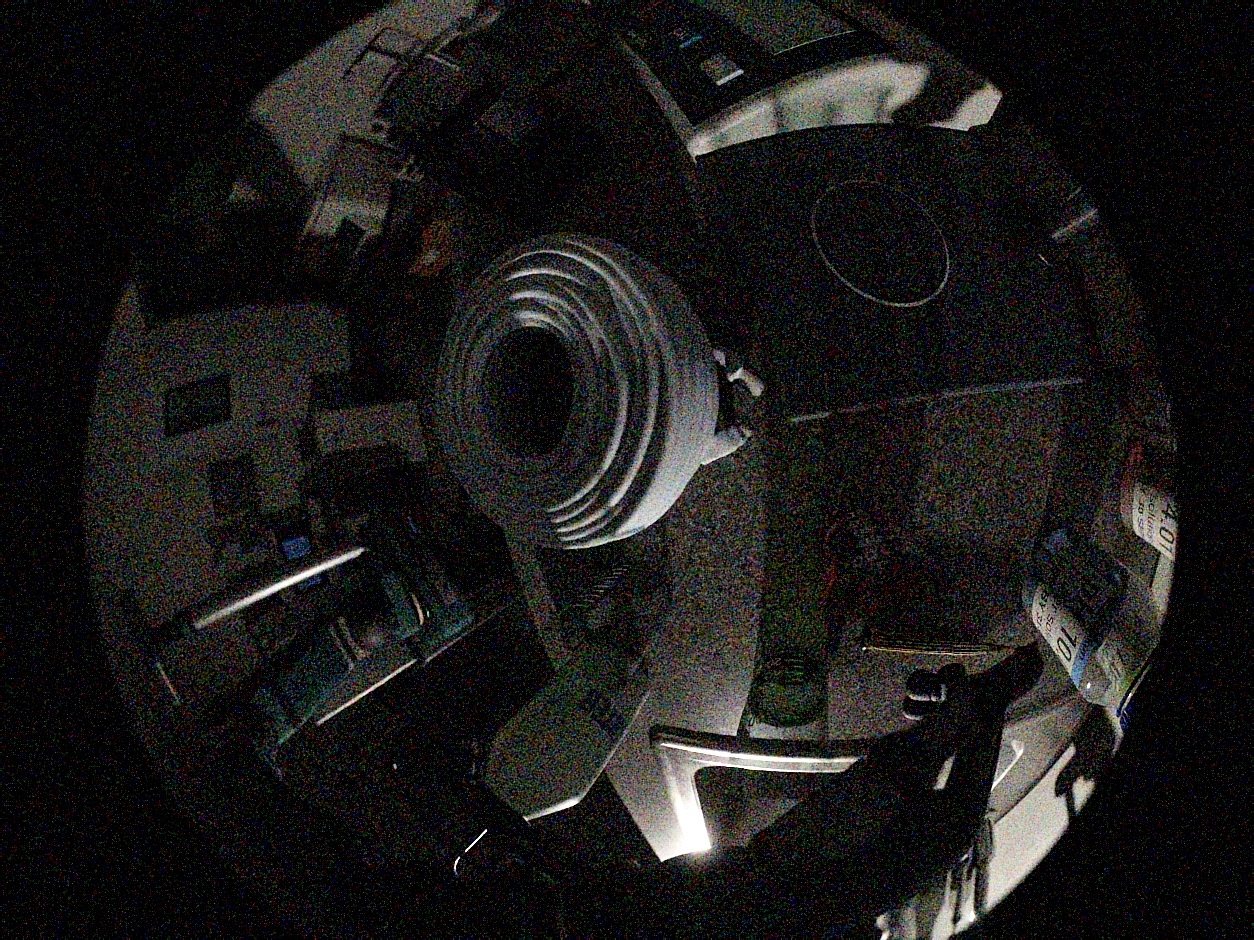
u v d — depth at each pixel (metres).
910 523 0.124
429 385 1.695
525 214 0.158
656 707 0.239
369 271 0.808
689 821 0.287
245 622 0.913
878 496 0.130
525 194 0.144
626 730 0.193
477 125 0.082
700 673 0.207
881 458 0.125
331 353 1.486
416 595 0.483
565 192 0.152
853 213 0.082
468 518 0.814
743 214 0.104
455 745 0.066
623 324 0.112
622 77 0.099
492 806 0.061
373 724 1.532
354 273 0.814
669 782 0.265
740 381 0.140
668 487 0.133
